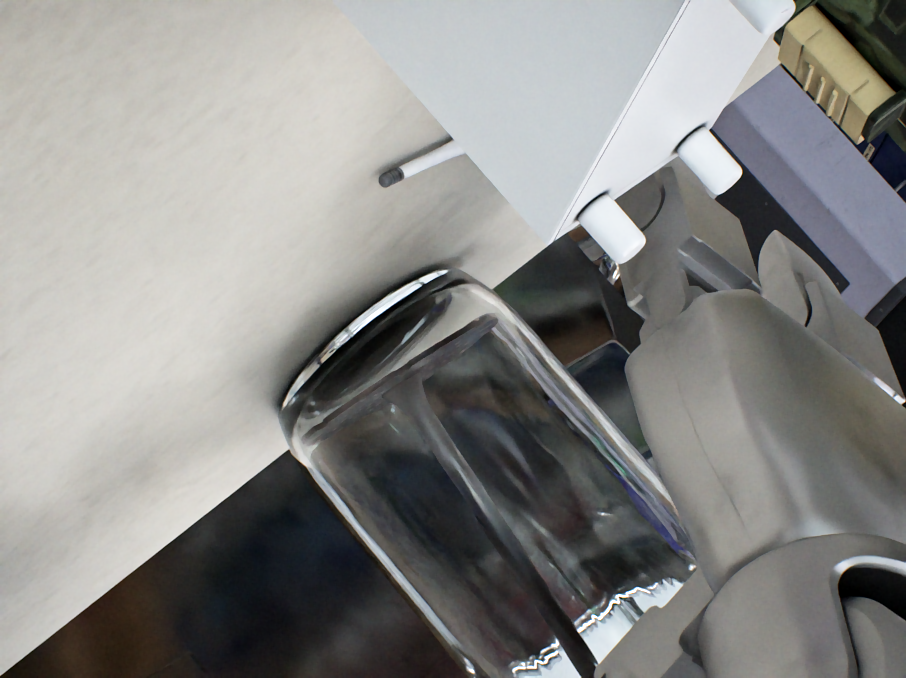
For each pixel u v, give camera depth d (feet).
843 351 1.912
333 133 1.642
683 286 1.800
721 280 1.862
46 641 3.897
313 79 1.519
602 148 1.175
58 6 1.161
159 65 1.317
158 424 1.952
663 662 1.706
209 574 4.160
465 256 2.231
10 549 1.945
